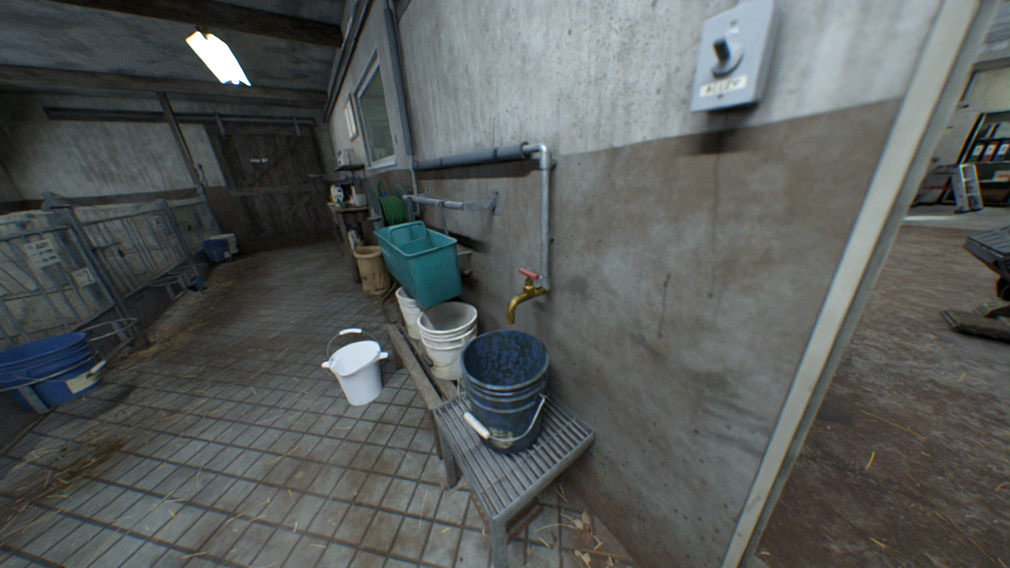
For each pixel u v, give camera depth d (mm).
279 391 1559
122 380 1741
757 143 385
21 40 2245
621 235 594
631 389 668
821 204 349
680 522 640
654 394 618
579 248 701
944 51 261
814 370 388
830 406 1246
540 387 704
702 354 512
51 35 2205
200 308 2730
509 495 661
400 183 1931
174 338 2198
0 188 3230
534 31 662
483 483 724
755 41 330
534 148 693
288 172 4819
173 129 3736
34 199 3499
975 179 4375
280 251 4869
